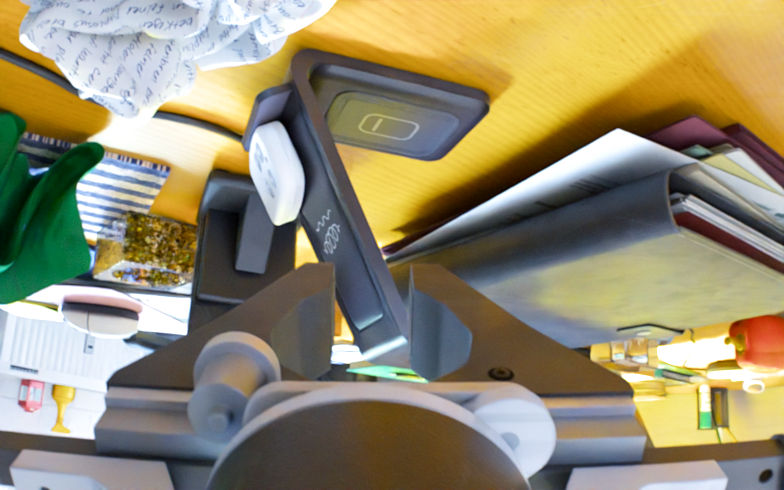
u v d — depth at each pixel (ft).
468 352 0.511
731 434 4.716
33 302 2.760
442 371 0.573
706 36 0.918
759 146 1.176
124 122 1.300
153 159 1.467
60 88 1.174
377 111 1.138
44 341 8.451
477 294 0.580
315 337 0.589
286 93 1.030
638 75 1.038
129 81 0.838
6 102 1.227
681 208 1.158
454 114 1.138
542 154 1.337
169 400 0.400
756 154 1.208
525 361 0.458
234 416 0.357
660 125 1.184
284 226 1.688
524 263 1.323
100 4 0.810
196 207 1.745
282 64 1.084
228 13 0.844
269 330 0.500
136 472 0.363
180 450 0.380
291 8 0.855
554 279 1.368
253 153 1.150
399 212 1.697
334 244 1.093
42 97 1.207
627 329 1.800
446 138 1.217
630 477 0.367
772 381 4.468
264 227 1.561
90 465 0.366
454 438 0.293
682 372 4.036
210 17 0.914
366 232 0.992
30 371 8.208
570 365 0.451
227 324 0.508
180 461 0.380
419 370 0.608
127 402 0.400
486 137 1.286
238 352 0.389
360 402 0.306
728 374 3.669
